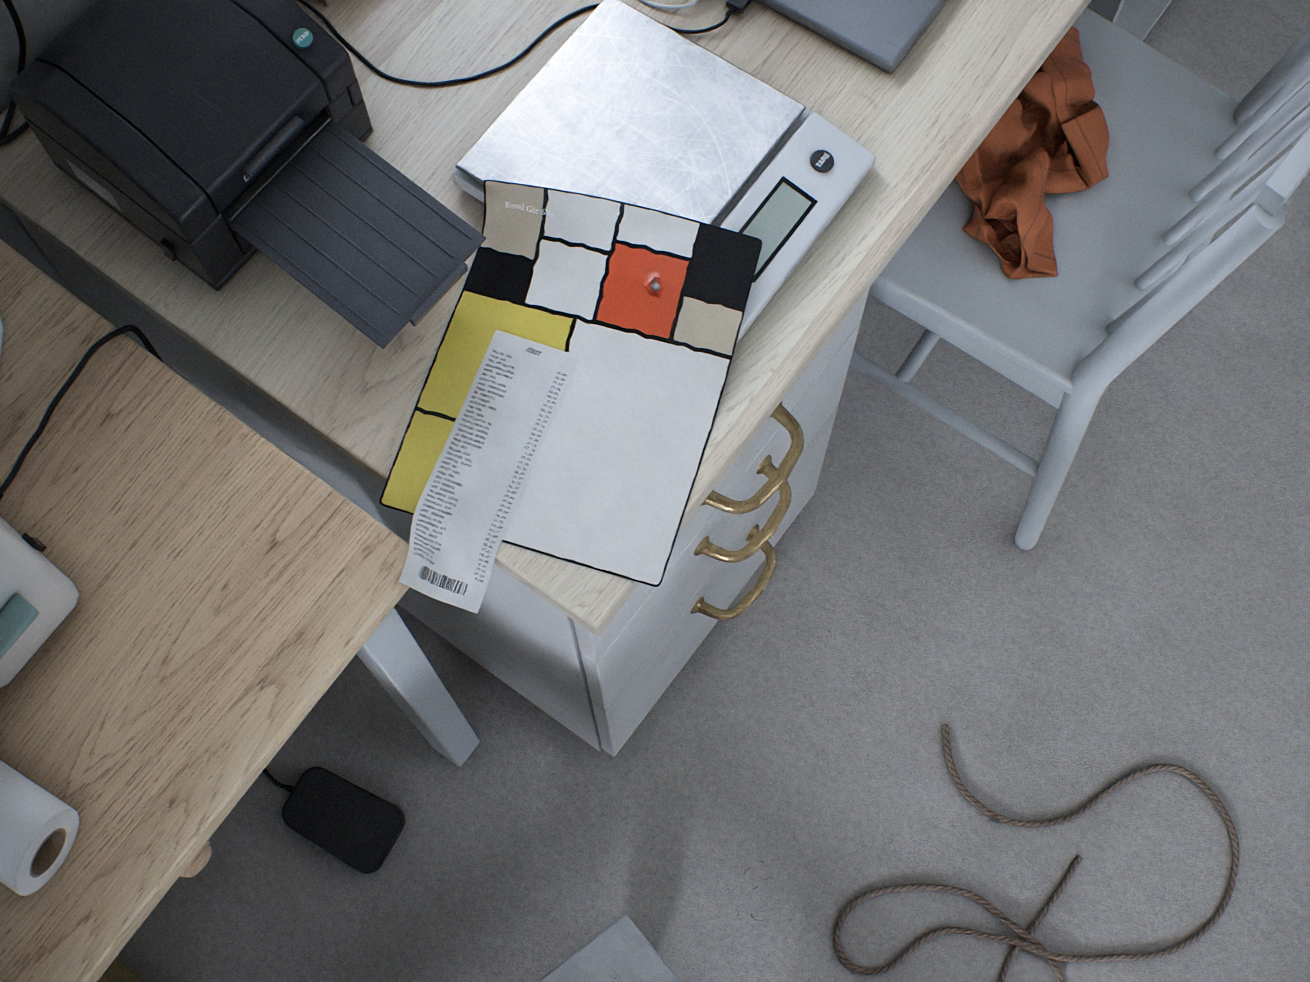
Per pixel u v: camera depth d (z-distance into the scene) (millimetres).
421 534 1176
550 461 1199
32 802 1046
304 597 1156
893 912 1817
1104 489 1978
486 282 1241
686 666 1907
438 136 1287
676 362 1213
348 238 1191
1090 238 1580
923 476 1982
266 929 1805
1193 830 1845
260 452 1190
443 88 1301
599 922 1812
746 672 1905
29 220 1278
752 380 1221
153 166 1120
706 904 1819
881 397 2015
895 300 1616
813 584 1939
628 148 1245
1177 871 1830
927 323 1617
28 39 1294
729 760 1872
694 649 1855
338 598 1156
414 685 1475
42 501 1177
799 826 1848
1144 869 1831
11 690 1132
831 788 1862
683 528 1332
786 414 1335
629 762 1870
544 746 1876
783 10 1315
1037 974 1794
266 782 1859
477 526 1182
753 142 1247
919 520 1964
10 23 1261
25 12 1269
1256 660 1910
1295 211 2106
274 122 1151
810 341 1231
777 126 1252
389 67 1308
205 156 1132
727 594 1811
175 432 1195
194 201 1130
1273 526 1964
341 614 1152
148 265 1250
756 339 1232
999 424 2004
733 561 1447
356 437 1205
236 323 1234
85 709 1128
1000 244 1569
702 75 1267
